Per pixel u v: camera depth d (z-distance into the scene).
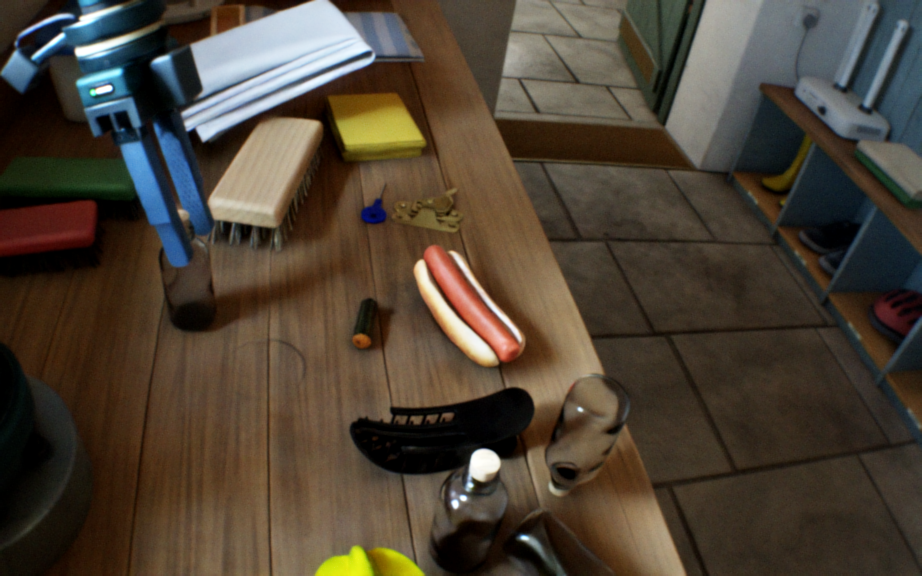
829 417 1.808
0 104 0.695
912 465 1.705
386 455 0.446
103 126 0.401
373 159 0.750
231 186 0.597
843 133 2.150
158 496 0.418
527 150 2.640
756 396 1.833
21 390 0.341
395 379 0.524
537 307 0.608
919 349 1.840
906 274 2.176
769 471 1.640
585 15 4.089
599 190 2.508
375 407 0.501
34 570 0.352
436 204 0.688
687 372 1.876
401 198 0.702
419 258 0.635
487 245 0.663
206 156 0.715
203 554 0.394
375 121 0.768
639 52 3.256
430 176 0.741
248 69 0.665
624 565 0.430
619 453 0.500
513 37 3.579
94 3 0.369
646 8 3.253
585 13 4.122
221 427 0.467
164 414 0.466
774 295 2.196
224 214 0.587
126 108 0.389
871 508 1.579
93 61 0.381
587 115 2.975
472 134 0.824
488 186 0.742
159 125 0.456
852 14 2.335
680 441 1.679
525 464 0.482
